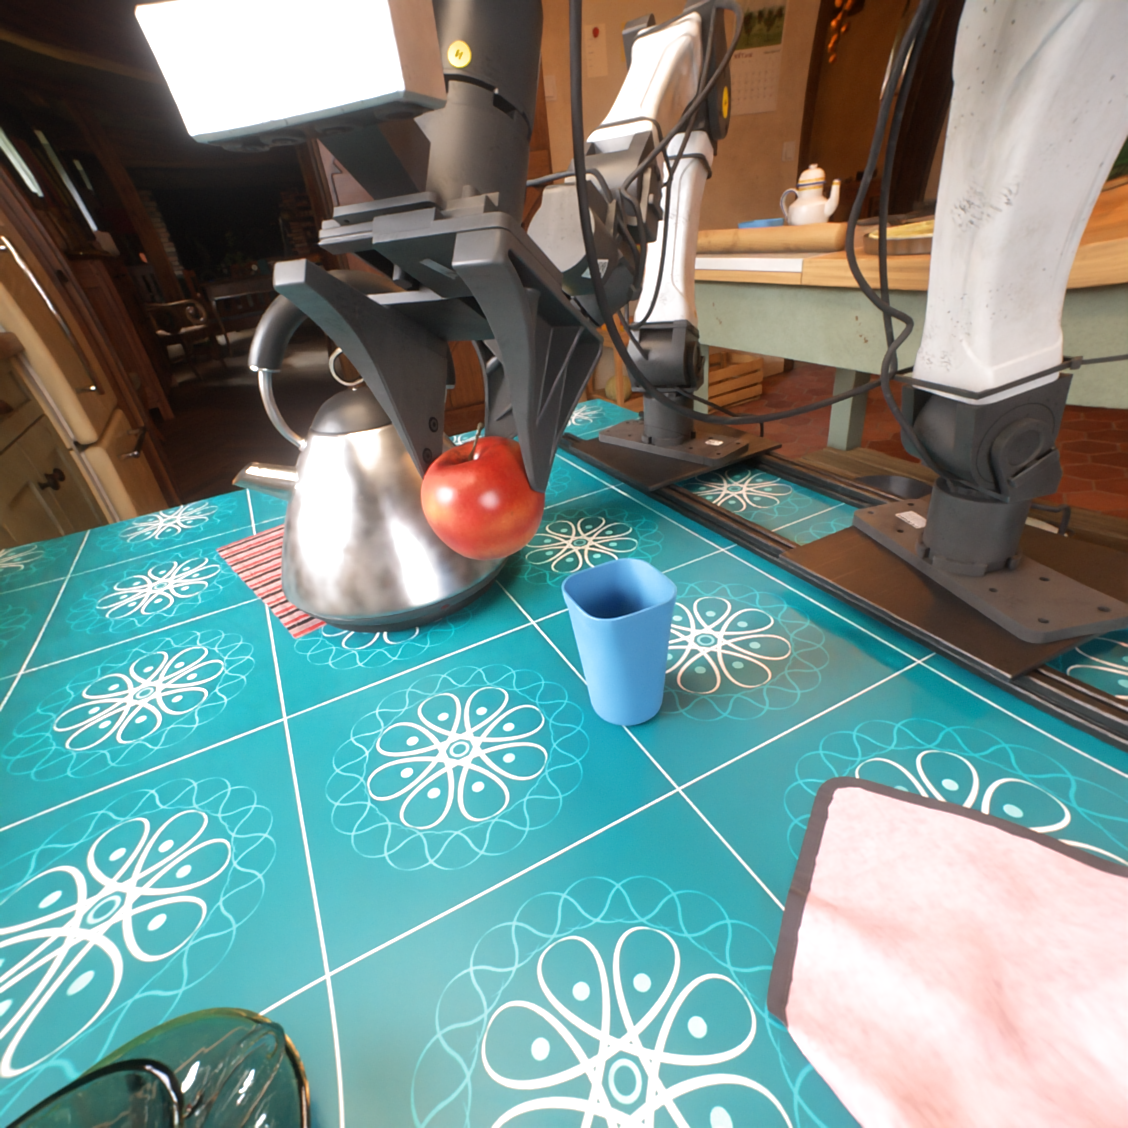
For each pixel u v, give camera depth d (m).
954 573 0.468
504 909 0.321
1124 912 0.288
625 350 0.337
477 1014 0.280
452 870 0.343
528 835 0.357
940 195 0.368
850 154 6.882
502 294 0.231
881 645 0.462
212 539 0.779
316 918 0.328
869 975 0.270
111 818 0.405
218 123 0.207
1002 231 0.346
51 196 5.950
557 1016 0.275
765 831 0.342
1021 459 0.406
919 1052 0.253
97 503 1.824
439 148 0.251
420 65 0.183
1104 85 0.325
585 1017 0.274
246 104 0.199
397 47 0.174
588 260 0.304
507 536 0.305
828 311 1.193
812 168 1.538
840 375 1.956
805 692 0.429
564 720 0.432
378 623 0.529
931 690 0.417
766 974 0.280
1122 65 0.323
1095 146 0.337
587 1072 0.257
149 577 0.707
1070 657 0.429
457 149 0.251
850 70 6.686
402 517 0.511
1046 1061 0.254
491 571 0.559
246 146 0.215
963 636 0.421
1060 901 0.297
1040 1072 0.252
